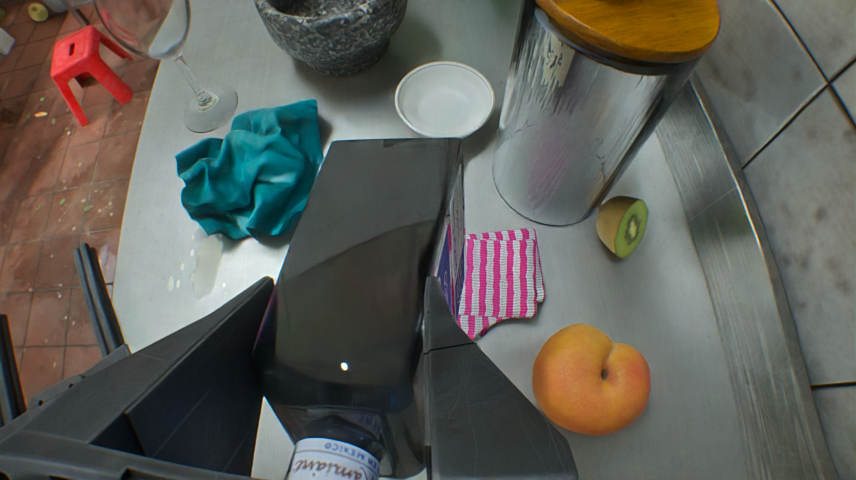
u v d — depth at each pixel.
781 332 0.278
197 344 0.091
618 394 0.278
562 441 0.061
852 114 0.218
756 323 0.309
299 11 0.470
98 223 1.297
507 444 0.061
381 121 0.458
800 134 0.267
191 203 0.375
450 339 0.093
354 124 0.457
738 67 0.325
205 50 0.512
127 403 0.067
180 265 0.397
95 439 0.057
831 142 0.238
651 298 0.380
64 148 1.434
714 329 0.366
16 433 0.056
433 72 0.459
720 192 0.350
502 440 0.062
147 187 0.432
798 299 0.284
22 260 1.243
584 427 0.287
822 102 0.240
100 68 1.344
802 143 0.266
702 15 0.207
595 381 0.284
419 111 0.455
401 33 0.510
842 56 0.218
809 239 0.270
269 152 0.387
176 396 0.080
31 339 1.130
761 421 0.297
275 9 0.395
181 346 0.088
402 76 0.482
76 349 1.124
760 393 0.301
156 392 0.074
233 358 0.105
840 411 0.240
